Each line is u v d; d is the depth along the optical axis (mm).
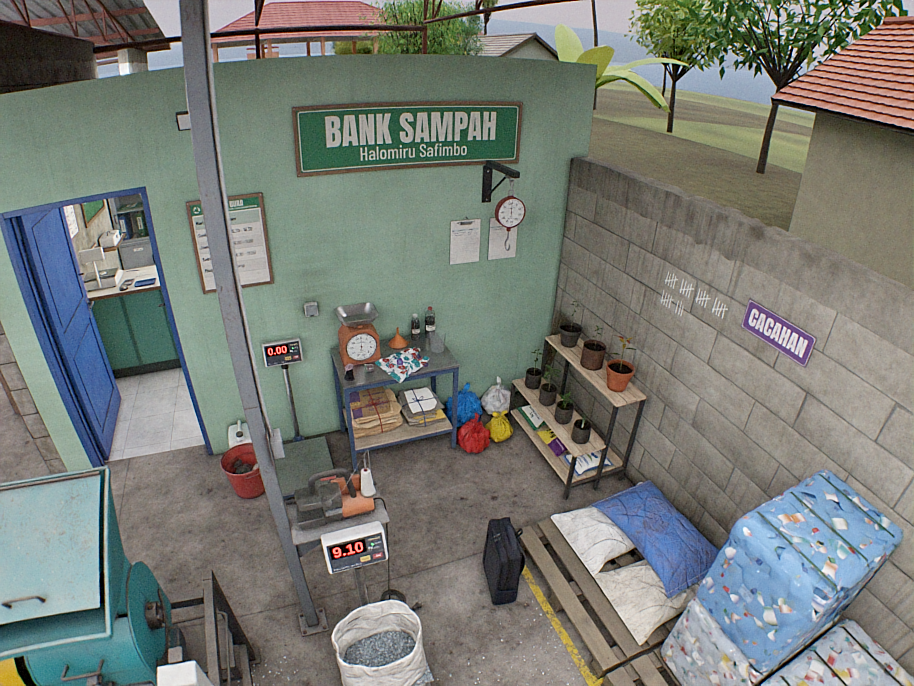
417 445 3847
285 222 3053
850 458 1894
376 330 3669
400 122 3006
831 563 1503
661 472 3193
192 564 2788
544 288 4053
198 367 3278
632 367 3186
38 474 3261
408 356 3430
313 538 2066
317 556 2930
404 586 2780
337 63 2707
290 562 2205
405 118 3005
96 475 1355
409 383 4008
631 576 2559
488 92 3117
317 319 3451
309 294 3343
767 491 2374
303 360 3560
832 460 1990
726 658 1792
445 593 2748
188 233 2850
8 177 2256
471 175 3360
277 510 2025
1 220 2336
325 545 1952
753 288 2311
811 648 1716
